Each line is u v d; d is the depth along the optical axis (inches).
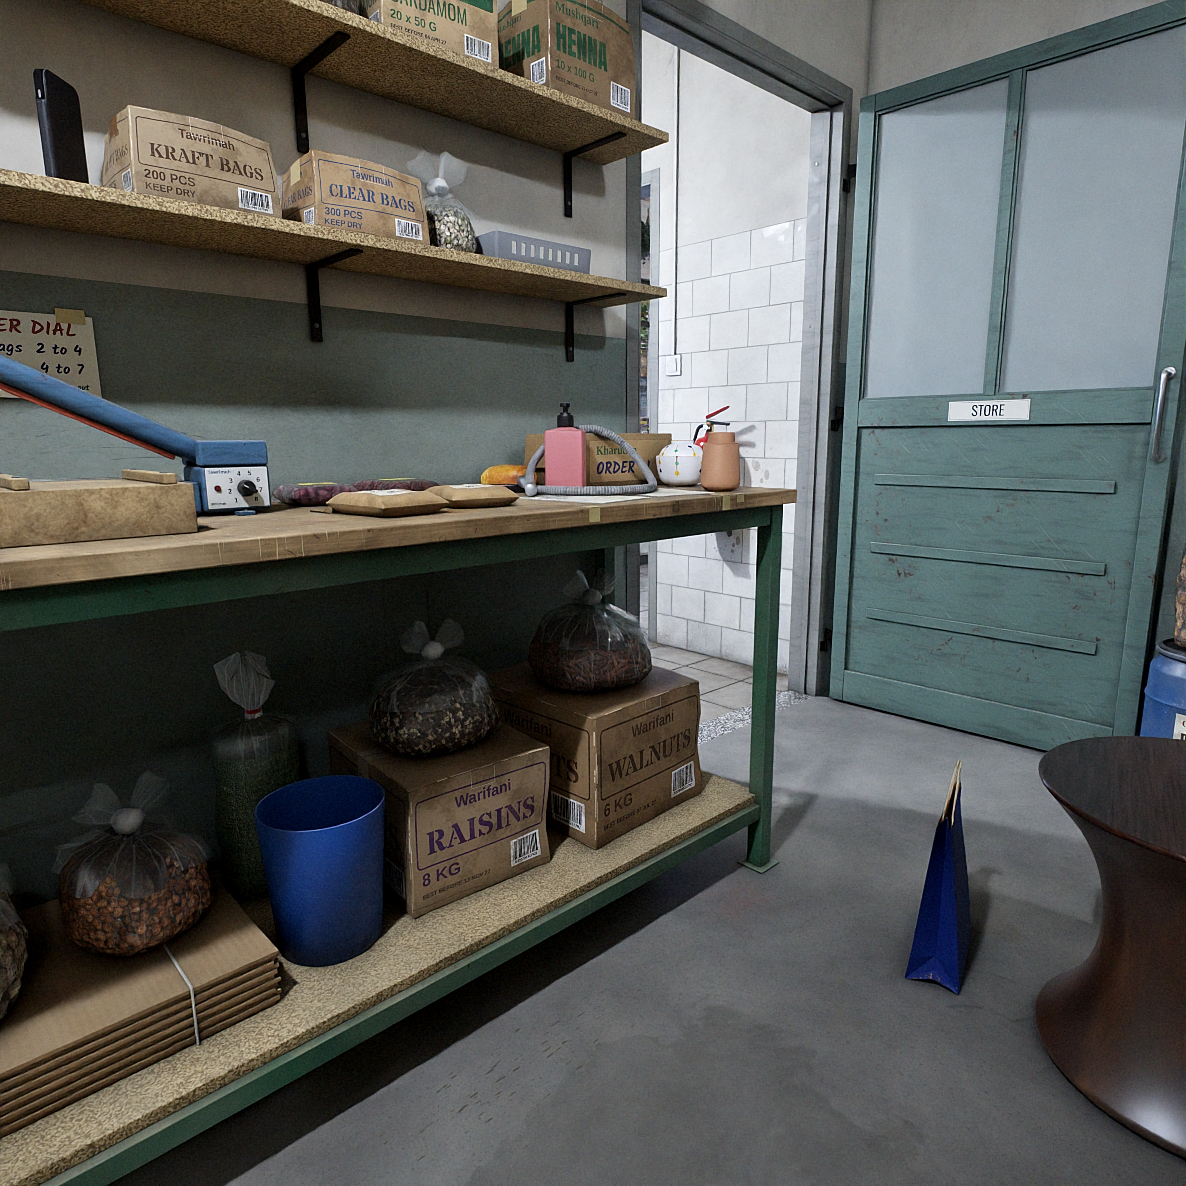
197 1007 42.26
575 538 51.52
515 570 77.27
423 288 66.51
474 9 57.68
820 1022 53.48
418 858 52.85
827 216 108.05
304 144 58.12
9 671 50.36
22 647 50.66
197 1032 42.30
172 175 46.09
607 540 53.54
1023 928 63.48
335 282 61.33
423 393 67.83
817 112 107.09
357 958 49.46
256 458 47.66
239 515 46.85
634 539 55.34
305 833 46.20
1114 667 91.73
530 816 58.71
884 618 110.54
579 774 62.06
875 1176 42.36
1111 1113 45.50
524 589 78.37
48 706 52.07
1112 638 91.46
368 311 63.48
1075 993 51.24
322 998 45.95
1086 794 46.72
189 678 57.88
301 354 60.29
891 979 57.65
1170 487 89.22
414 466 68.18
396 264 59.44
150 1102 38.83
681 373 138.33
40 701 51.72
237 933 46.56
